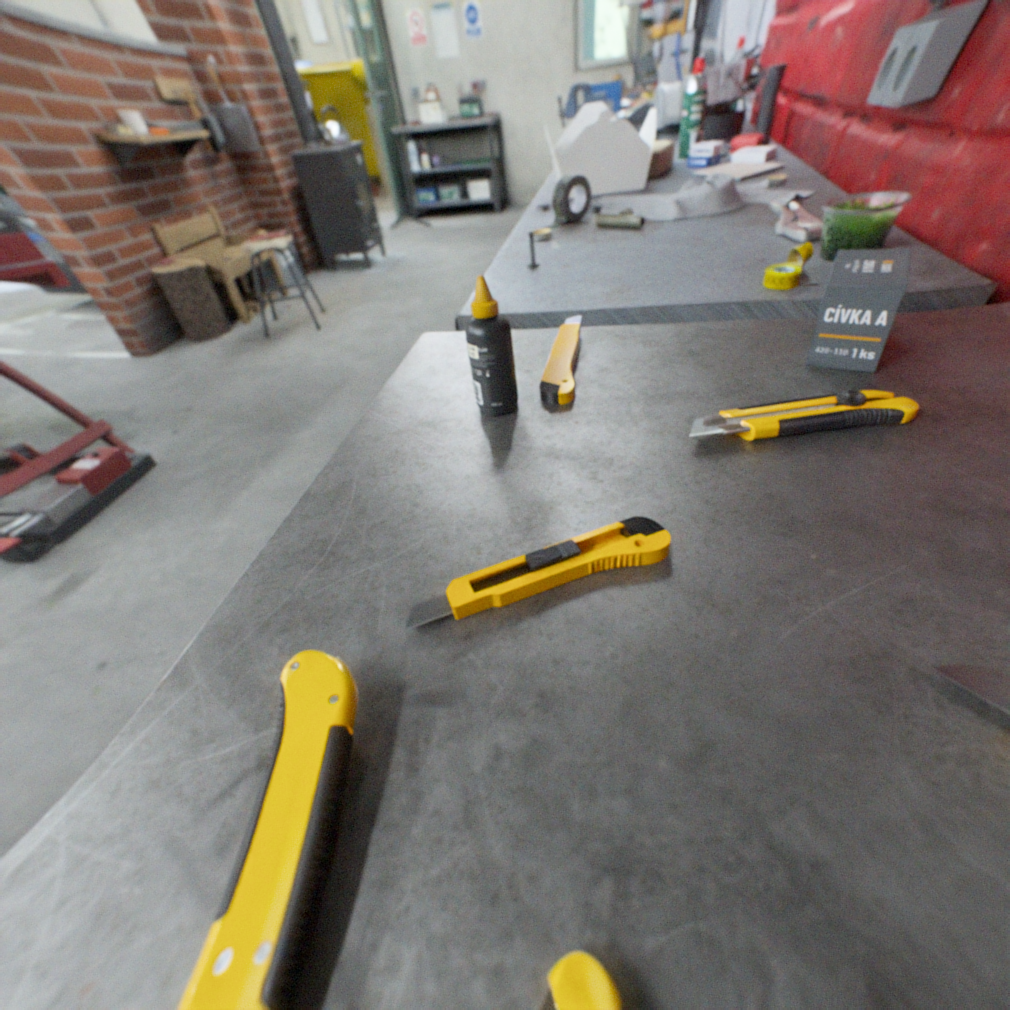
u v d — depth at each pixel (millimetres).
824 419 458
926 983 208
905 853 231
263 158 3955
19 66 2884
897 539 363
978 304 677
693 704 287
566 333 638
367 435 543
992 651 296
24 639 1612
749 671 299
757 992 204
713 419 475
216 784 280
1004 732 265
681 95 1792
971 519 371
